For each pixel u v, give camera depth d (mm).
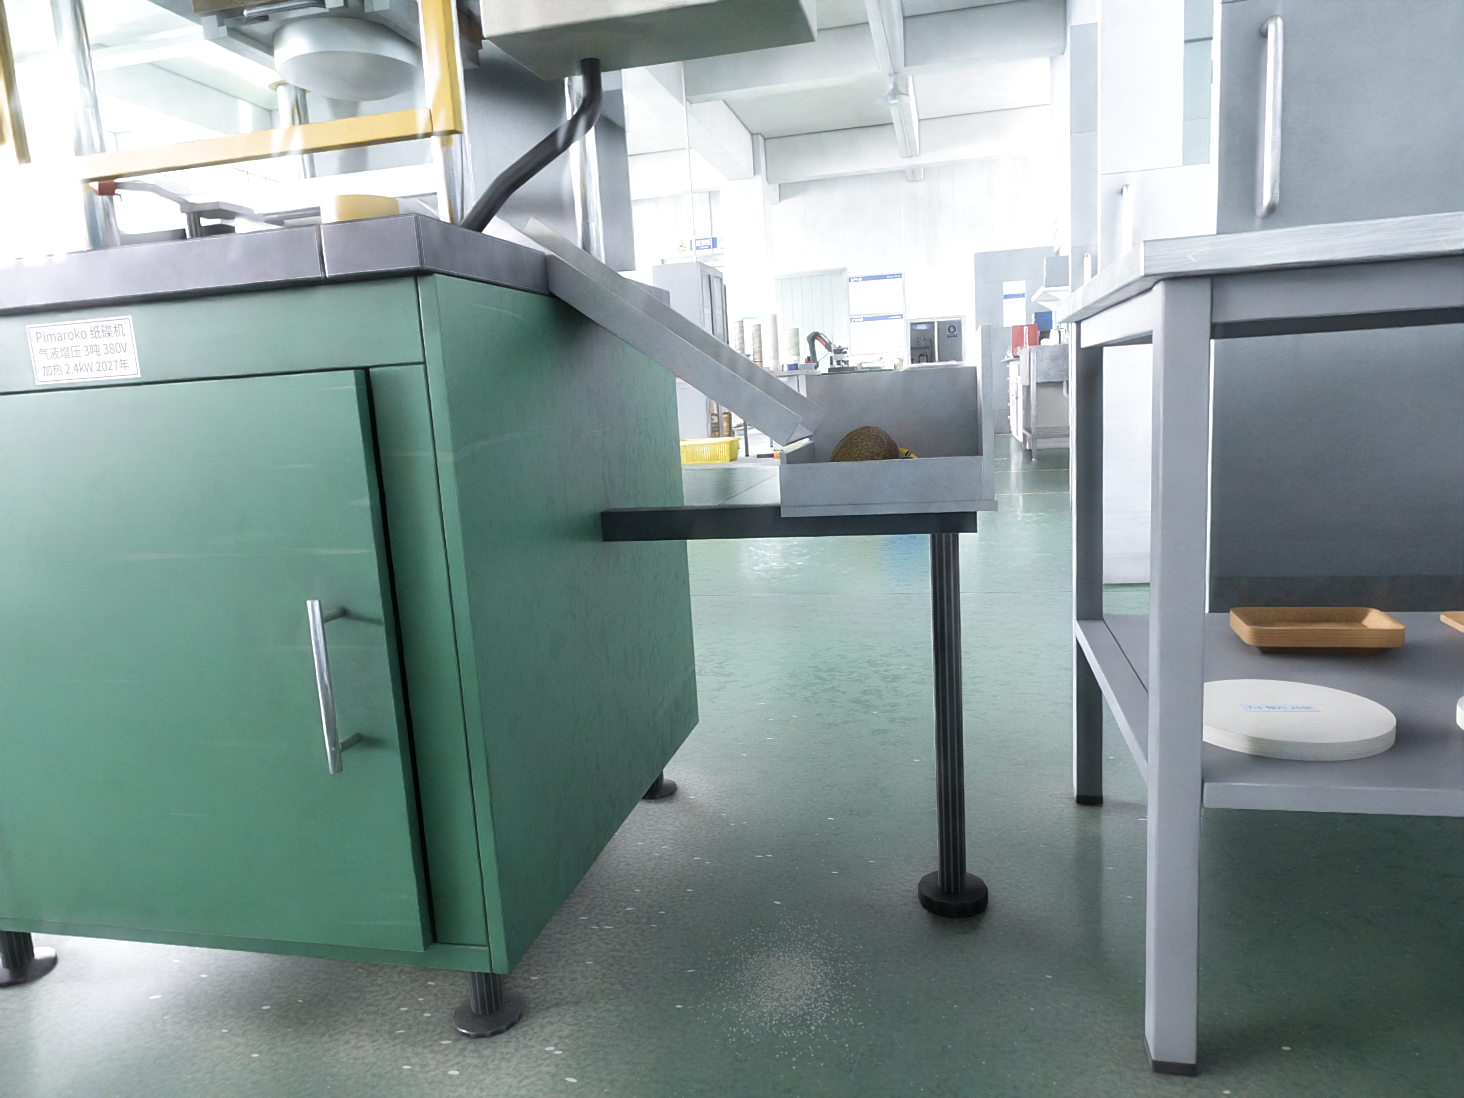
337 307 901
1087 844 1393
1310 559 1667
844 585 3308
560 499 1137
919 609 2894
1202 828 1421
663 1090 951
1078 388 1423
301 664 954
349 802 970
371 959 1022
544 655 1085
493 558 971
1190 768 877
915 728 1902
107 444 961
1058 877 1307
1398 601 1647
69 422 966
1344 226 760
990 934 1183
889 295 16527
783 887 1325
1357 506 1637
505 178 979
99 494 973
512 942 994
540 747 1069
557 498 1129
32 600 1016
